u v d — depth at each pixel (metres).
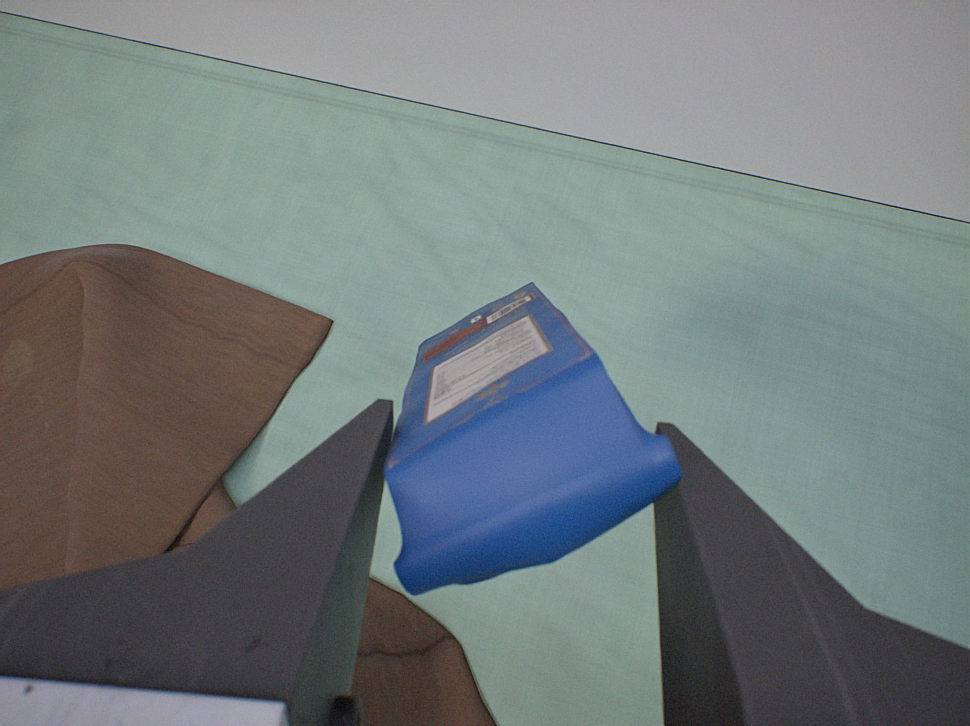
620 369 0.323
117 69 0.405
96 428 0.301
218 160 0.377
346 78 0.387
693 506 0.107
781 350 0.323
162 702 0.072
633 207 0.356
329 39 0.368
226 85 0.397
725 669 0.084
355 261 0.350
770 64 0.306
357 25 0.355
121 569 0.088
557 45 0.330
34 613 0.081
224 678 0.077
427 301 0.340
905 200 0.345
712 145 0.352
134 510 0.292
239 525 0.097
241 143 0.381
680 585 0.106
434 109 0.385
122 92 0.398
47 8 0.411
